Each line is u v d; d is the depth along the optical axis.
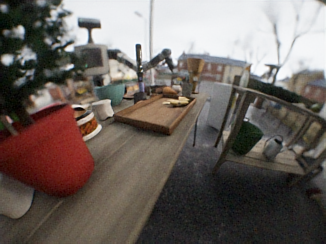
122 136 0.228
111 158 0.162
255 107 3.746
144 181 0.135
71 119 0.085
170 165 0.171
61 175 0.064
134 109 0.382
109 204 0.092
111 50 0.521
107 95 0.364
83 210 0.071
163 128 0.243
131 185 0.125
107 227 0.067
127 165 0.156
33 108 2.352
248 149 0.735
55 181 0.055
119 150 0.184
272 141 0.706
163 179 0.145
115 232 0.065
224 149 0.667
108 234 0.060
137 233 0.077
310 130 1.545
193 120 0.344
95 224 0.064
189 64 0.691
